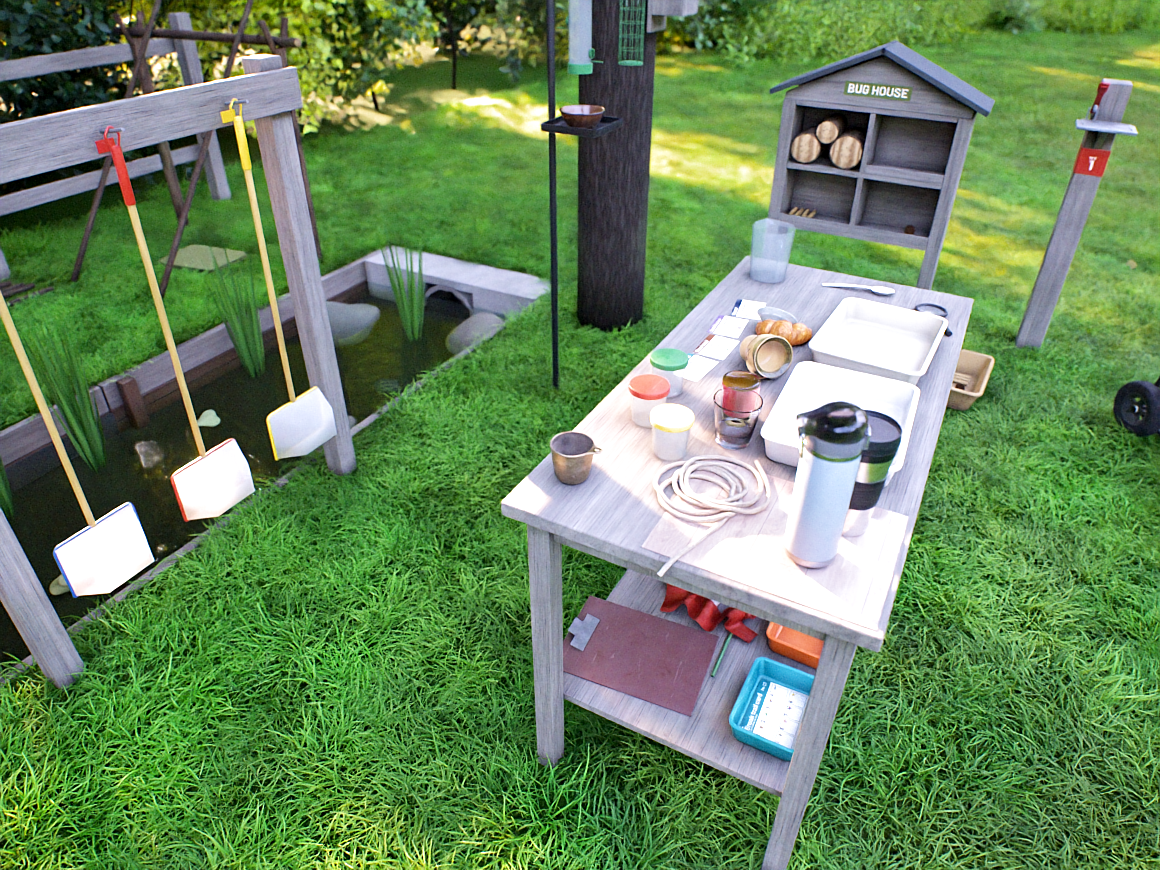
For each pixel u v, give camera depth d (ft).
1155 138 21.878
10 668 6.218
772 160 19.669
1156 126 23.983
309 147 20.751
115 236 14.800
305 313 7.402
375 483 8.388
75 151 5.004
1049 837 5.030
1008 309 12.229
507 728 5.833
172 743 5.643
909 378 5.094
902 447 4.334
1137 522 7.615
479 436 9.030
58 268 13.549
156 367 10.818
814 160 9.075
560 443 4.387
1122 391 9.246
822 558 3.701
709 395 5.155
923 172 8.541
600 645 5.610
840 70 8.911
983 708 5.744
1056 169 19.143
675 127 22.632
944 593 6.949
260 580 7.106
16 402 9.710
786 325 5.674
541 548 4.383
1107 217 15.888
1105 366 10.436
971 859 4.904
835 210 9.735
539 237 14.835
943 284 12.978
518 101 26.200
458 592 6.934
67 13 16.317
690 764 5.557
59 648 5.937
